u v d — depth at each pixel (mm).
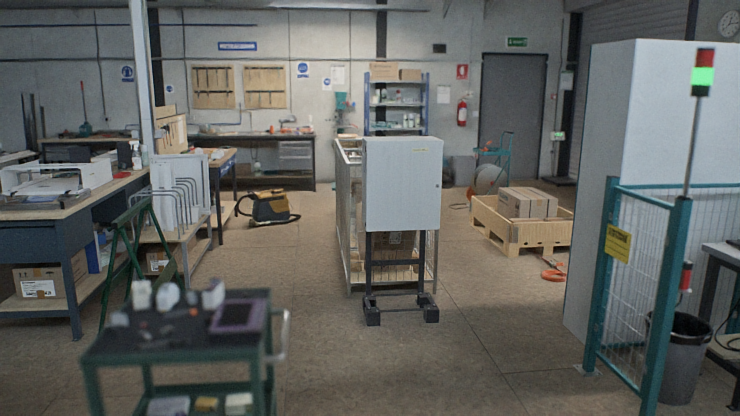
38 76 7281
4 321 3323
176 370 2789
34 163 3729
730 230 2852
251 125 7814
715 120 2669
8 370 2742
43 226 2960
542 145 8487
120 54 7350
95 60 7308
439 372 2792
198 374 2753
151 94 4473
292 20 7528
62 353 2939
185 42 7422
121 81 7444
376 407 2483
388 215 3244
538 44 8058
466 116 8076
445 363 2884
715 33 5275
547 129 8428
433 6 7721
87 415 2381
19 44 7141
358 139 5112
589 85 2962
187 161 4497
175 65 7484
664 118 2630
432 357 2949
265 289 1759
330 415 2419
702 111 2647
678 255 2061
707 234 2838
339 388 2640
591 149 2963
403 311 3555
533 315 3490
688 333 2574
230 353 1337
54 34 7169
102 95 7438
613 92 2723
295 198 7087
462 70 8013
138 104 4479
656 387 2218
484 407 2481
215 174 4829
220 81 7602
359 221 4331
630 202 2727
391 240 3783
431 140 3163
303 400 2535
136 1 4268
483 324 3360
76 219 3215
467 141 8313
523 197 4933
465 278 4168
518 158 8553
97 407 1330
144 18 4311
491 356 2958
